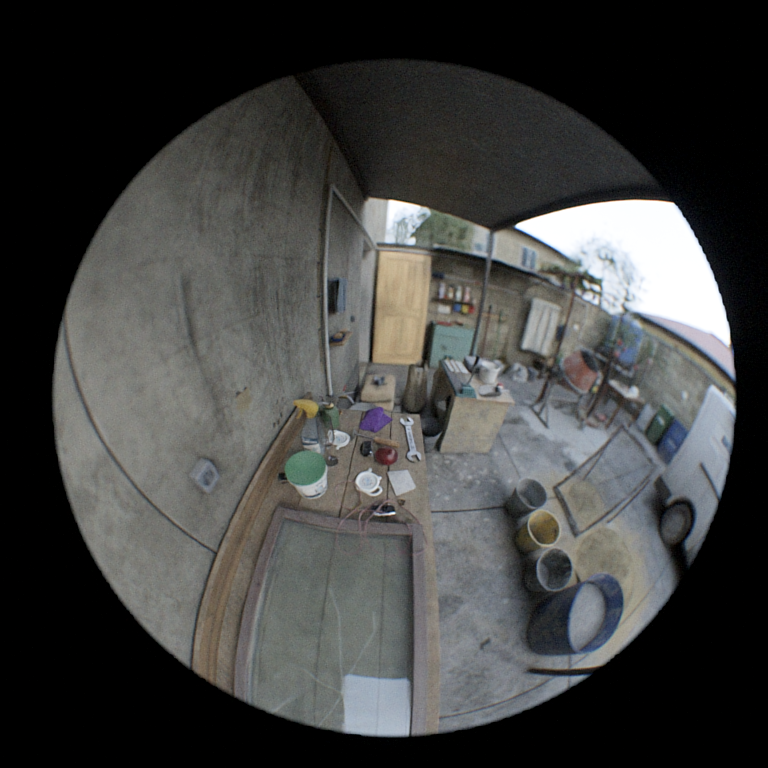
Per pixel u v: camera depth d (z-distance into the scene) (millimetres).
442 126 322
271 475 625
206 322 326
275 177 321
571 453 1946
